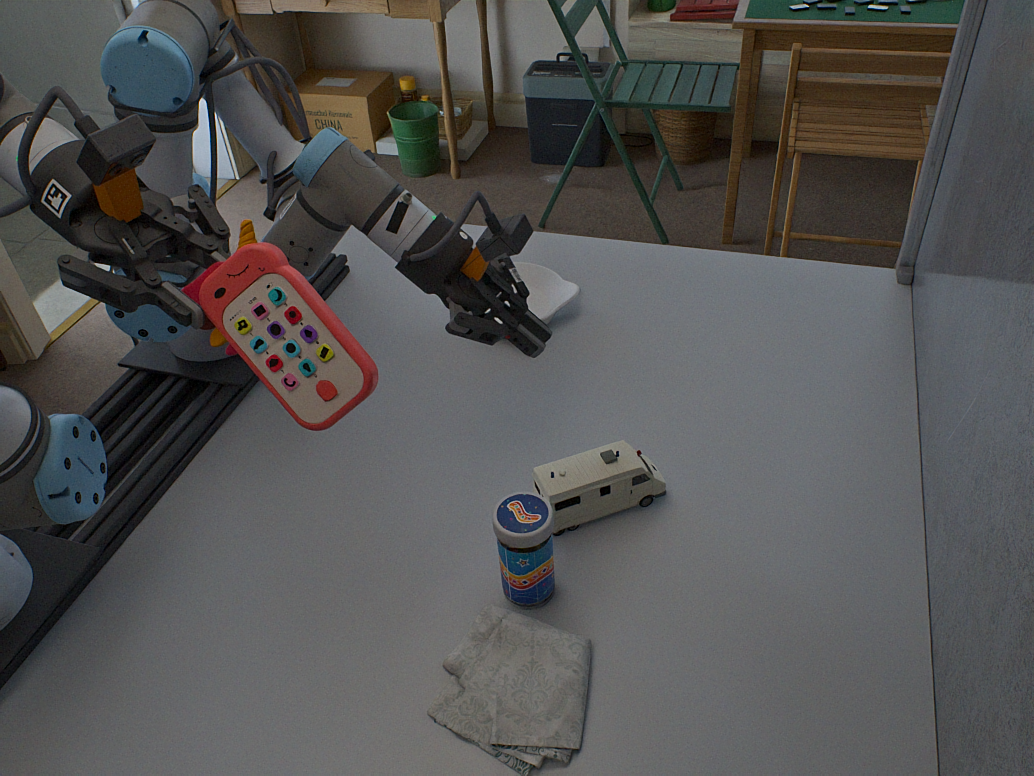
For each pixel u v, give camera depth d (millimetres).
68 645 801
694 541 851
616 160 3365
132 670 777
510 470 942
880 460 920
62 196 648
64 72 3378
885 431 954
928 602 781
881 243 2531
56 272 2960
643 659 754
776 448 943
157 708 746
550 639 746
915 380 1016
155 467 936
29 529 876
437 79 3656
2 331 2485
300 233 865
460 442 981
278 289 640
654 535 860
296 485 944
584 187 3207
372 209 843
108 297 646
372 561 856
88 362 2543
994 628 583
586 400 1024
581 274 1237
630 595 806
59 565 829
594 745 697
